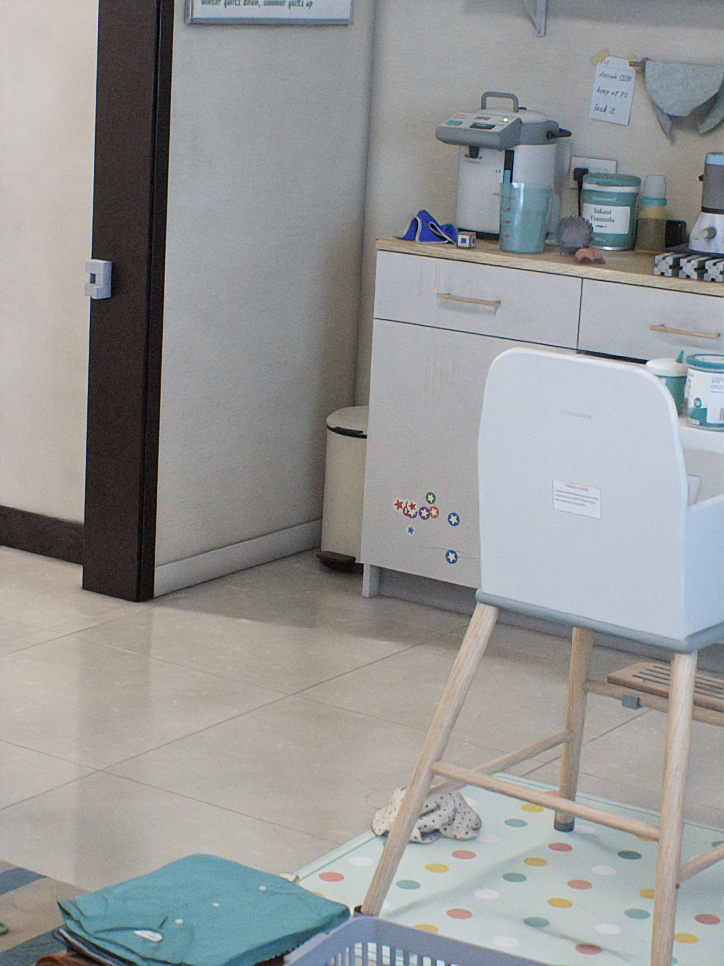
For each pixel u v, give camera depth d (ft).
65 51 17.840
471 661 11.787
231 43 17.416
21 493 18.812
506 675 16.289
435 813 13.188
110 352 17.316
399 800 13.266
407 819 11.858
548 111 18.185
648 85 17.437
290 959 10.044
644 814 13.755
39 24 17.943
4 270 18.540
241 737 14.725
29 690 15.408
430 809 13.204
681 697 11.088
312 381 19.063
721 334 15.952
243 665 16.190
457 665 11.809
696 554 11.041
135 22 16.705
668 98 17.360
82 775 13.910
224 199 17.667
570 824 13.408
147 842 12.938
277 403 18.702
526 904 12.356
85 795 13.590
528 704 15.684
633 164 17.845
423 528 17.578
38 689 15.439
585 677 12.874
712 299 15.949
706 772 14.552
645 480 10.938
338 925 10.849
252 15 17.507
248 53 17.610
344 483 18.633
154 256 17.018
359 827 13.329
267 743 14.641
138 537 17.454
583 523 11.235
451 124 17.366
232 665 16.177
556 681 16.215
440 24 18.608
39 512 18.734
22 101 18.160
